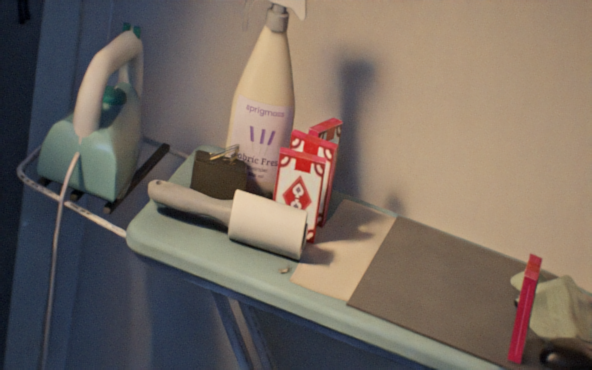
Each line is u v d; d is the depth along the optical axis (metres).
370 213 2.542
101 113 2.414
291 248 2.342
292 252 2.345
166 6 2.687
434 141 2.616
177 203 2.360
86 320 2.853
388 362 2.719
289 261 2.356
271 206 2.348
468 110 2.590
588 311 2.390
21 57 5.475
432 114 2.607
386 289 2.343
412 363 2.263
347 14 2.609
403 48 2.596
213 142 2.717
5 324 4.103
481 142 2.596
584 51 2.521
